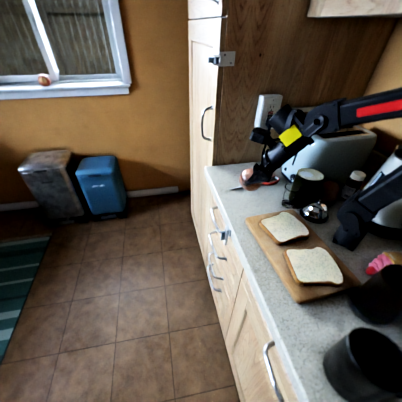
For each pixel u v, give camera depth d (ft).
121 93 5.381
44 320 4.363
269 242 1.950
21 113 5.309
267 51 2.329
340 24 2.289
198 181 4.441
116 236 6.093
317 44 2.371
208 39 2.560
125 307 4.563
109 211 6.386
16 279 5.049
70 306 4.580
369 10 1.579
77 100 5.343
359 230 1.752
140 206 7.095
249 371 2.536
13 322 4.319
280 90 2.616
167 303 4.628
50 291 4.838
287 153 1.903
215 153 3.014
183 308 4.546
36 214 6.803
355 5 1.677
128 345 4.023
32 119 5.434
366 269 1.747
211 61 2.238
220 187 2.698
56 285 4.950
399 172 1.448
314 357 1.322
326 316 1.507
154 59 5.088
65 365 3.786
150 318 4.392
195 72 3.494
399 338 1.401
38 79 4.935
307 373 1.261
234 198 2.527
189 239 6.004
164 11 4.584
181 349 3.973
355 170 2.542
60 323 4.319
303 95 2.705
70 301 4.663
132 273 5.187
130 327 4.262
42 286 4.931
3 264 5.365
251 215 2.303
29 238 6.021
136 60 5.039
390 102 1.318
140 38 4.798
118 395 3.480
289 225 2.053
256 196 2.556
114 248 5.766
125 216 6.623
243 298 2.413
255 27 2.176
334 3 1.856
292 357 1.322
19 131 5.553
